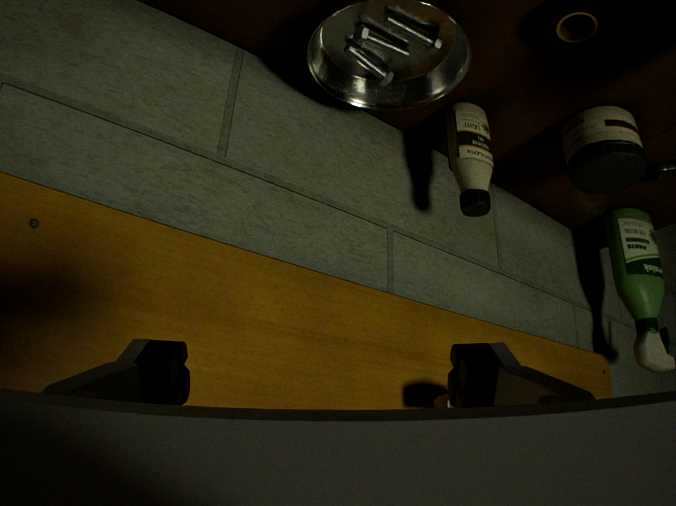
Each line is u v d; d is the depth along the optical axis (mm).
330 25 469
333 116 572
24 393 91
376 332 488
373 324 489
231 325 396
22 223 315
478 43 497
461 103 579
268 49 515
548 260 789
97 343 326
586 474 73
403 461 78
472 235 672
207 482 72
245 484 72
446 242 632
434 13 450
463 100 581
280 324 424
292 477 74
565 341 753
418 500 70
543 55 504
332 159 550
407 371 498
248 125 492
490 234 701
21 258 308
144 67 435
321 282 465
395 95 536
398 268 564
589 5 414
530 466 76
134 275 358
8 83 348
